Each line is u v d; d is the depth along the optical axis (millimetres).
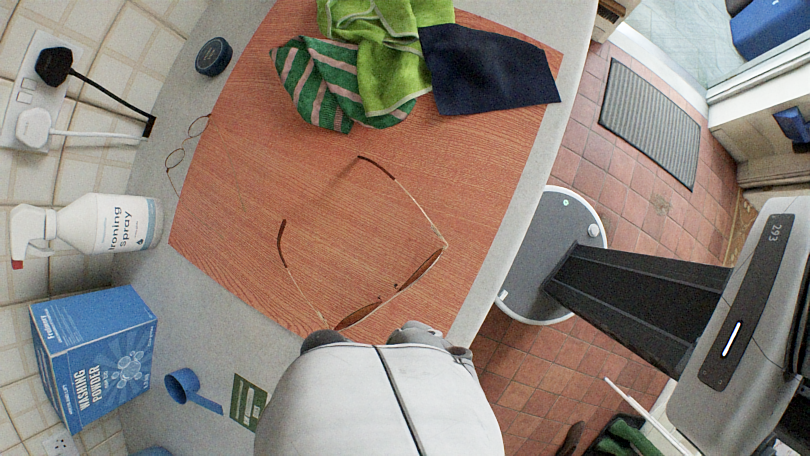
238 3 298
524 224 275
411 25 243
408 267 285
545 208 915
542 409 1165
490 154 275
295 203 293
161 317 321
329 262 292
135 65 245
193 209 307
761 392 76
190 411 324
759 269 115
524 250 925
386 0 266
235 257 302
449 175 279
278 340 301
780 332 75
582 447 1144
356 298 290
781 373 73
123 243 246
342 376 57
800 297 70
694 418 117
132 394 285
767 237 117
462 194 278
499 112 272
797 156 485
